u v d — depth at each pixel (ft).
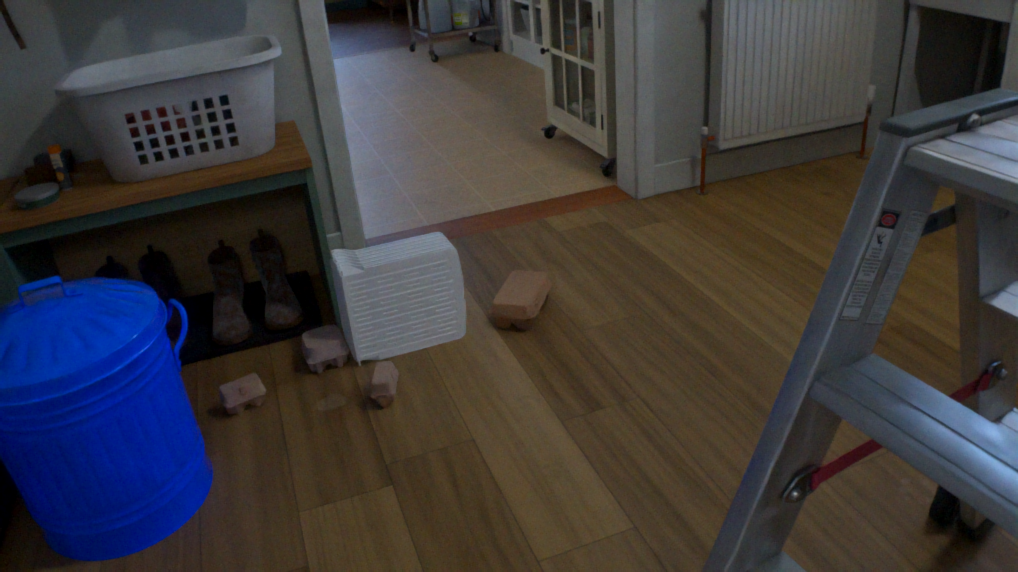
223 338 6.129
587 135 9.138
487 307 6.449
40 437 3.770
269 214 6.860
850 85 8.178
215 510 4.545
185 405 4.483
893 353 5.366
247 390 5.345
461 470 4.707
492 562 4.044
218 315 6.333
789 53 7.719
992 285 2.741
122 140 5.271
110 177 5.666
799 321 5.851
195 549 4.270
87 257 6.446
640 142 7.905
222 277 6.426
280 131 6.309
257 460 4.934
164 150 5.424
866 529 3.981
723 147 7.970
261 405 5.471
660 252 7.078
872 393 2.312
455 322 5.972
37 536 4.420
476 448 4.878
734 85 7.682
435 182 9.182
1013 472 1.948
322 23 6.327
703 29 7.646
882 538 3.913
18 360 3.667
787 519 2.693
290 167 5.575
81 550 4.188
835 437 4.653
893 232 2.285
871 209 2.225
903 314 5.803
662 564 3.929
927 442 2.092
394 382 5.360
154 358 4.122
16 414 3.694
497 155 9.867
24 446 3.795
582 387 5.355
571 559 4.016
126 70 5.853
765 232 7.271
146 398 4.073
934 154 2.084
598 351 5.733
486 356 5.800
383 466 4.795
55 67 5.795
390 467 4.782
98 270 6.322
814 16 7.642
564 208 8.131
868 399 2.288
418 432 5.067
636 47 7.439
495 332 6.090
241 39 6.064
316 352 5.677
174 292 6.483
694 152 8.264
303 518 4.439
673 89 7.832
